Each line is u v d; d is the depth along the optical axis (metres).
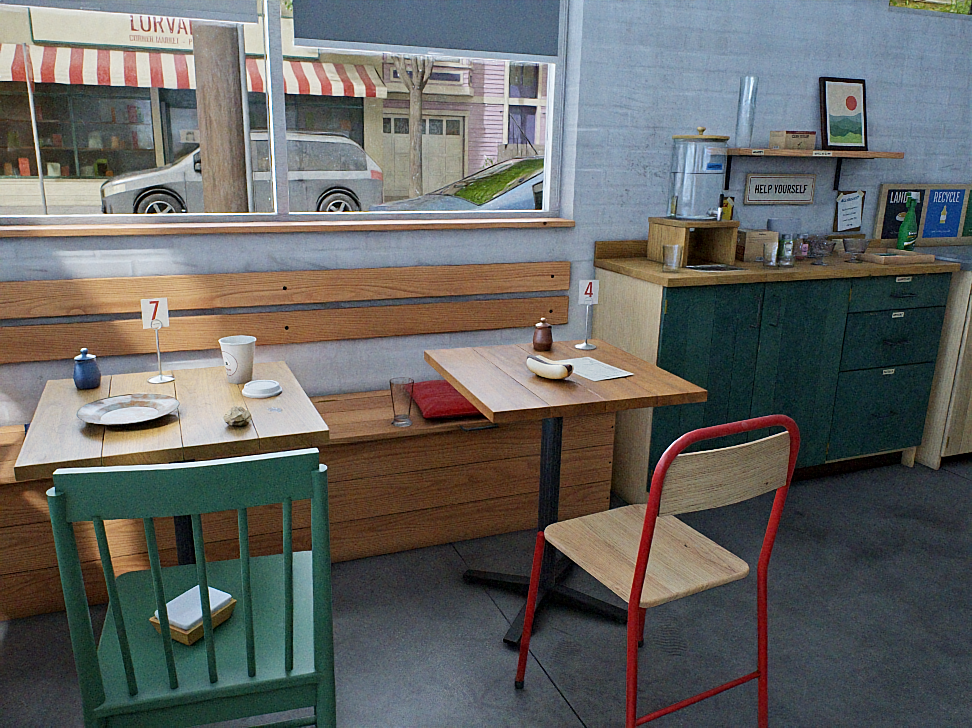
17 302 2.392
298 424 1.718
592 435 2.837
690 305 2.774
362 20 2.656
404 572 2.531
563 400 1.923
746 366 2.943
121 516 1.137
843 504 3.094
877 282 3.087
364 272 2.776
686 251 2.916
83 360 1.913
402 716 1.890
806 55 3.276
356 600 2.369
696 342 2.826
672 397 1.994
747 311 2.878
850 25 3.321
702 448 2.965
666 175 3.170
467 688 1.993
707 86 3.136
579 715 1.906
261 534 2.459
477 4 2.787
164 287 2.539
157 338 1.987
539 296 3.093
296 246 2.689
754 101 3.238
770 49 3.203
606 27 2.910
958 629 2.288
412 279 2.849
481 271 2.944
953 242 3.856
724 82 3.161
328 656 1.342
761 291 2.878
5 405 2.476
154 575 1.196
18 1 2.280
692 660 2.122
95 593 2.308
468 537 2.749
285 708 1.357
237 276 2.616
